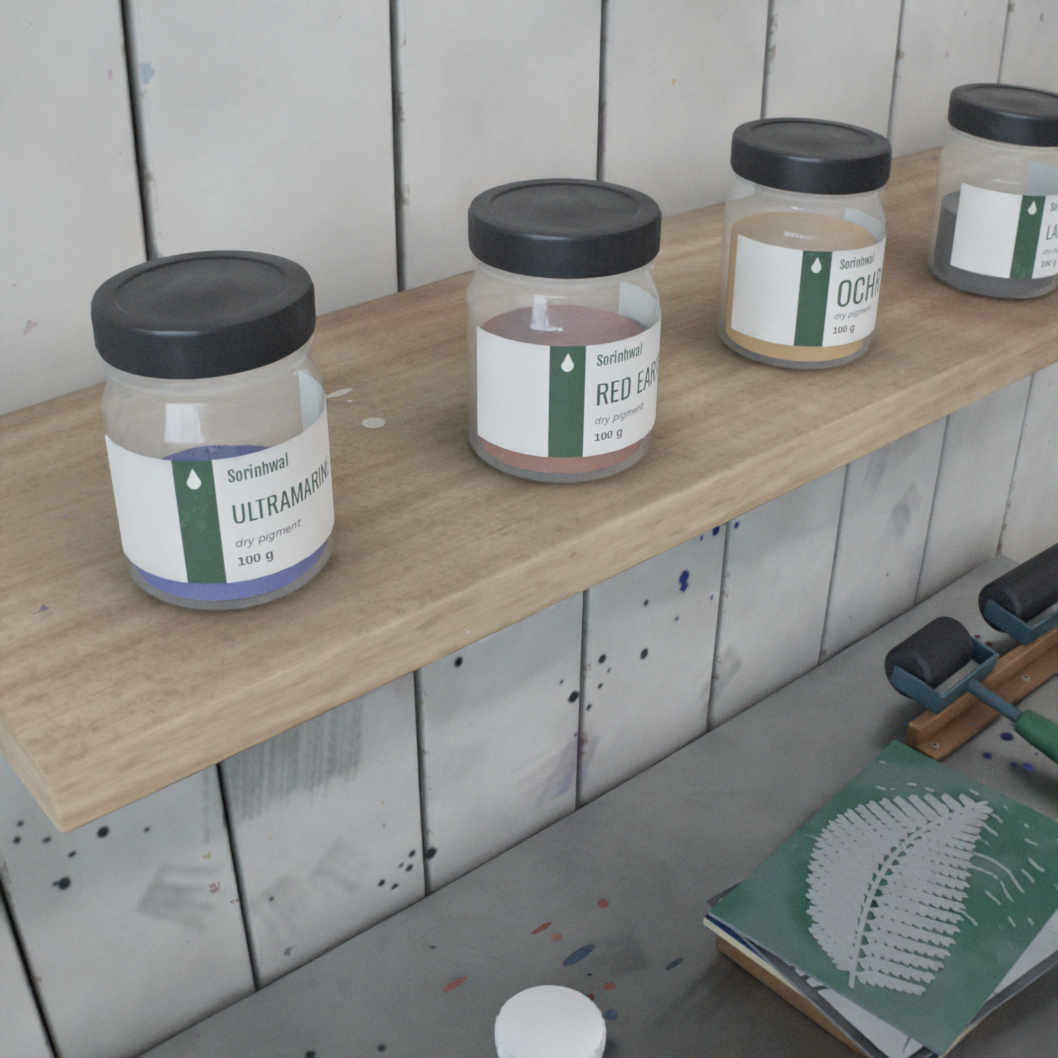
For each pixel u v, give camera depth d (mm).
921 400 544
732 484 481
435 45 575
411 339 571
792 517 909
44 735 351
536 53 612
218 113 522
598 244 422
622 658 847
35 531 439
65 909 635
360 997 735
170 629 393
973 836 789
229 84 520
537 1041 658
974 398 573
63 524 443
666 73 670
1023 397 1066
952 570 1103
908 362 557
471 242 446
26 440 494
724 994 738
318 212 573
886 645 1018
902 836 791
